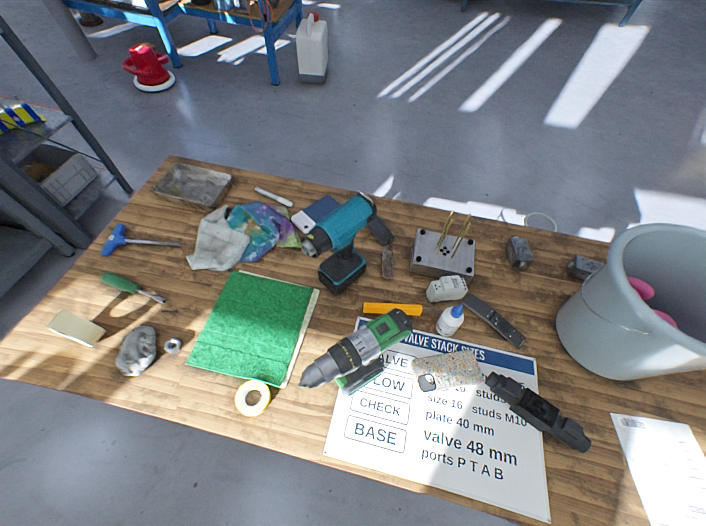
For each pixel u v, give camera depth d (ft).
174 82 9.517
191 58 10.400
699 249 2.194
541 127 9.017
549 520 2.006
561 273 2.997
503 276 2.958
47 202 5.452
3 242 5.609
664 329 1.769
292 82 9.855
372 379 2.394
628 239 2.093
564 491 2.097
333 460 2.136
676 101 9.823
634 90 10.138
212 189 3.417
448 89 9.935
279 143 8.265
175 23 11.628
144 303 2.695
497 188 7.641
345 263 2.672
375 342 1.805
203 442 4.626
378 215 3.304
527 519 2.012
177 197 3.216
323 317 2.682
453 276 2.674
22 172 5.143
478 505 2.036
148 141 8.137
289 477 4.435
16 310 5.619
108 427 4.700
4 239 5.643
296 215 3.221
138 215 3.202
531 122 9.132
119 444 4.591
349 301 2.769
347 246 2.467
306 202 3.368
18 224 6.192
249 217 3.167
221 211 3.201
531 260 2.910
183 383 2.364
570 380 2.471
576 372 2.506
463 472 2.119
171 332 2.568
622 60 11.139
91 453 4.531
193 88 9.489
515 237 3.082
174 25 11.544
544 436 2.258
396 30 12.013
